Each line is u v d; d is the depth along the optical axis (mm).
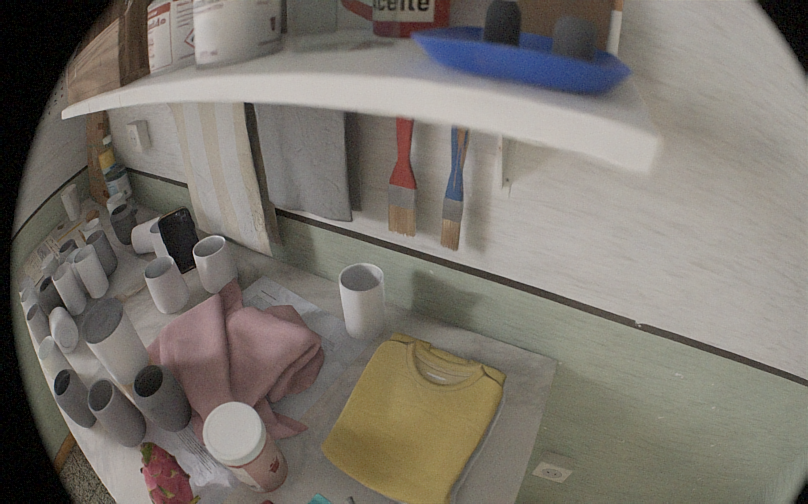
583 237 486
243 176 589
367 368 534
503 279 585
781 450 517
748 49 240
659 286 475
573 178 444
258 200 624
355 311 589
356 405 486
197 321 604
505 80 179
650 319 512
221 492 414
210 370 506
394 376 531
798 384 425
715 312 452
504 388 555
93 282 620
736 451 583
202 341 565
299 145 508
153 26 238
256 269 770
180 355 521
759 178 322
